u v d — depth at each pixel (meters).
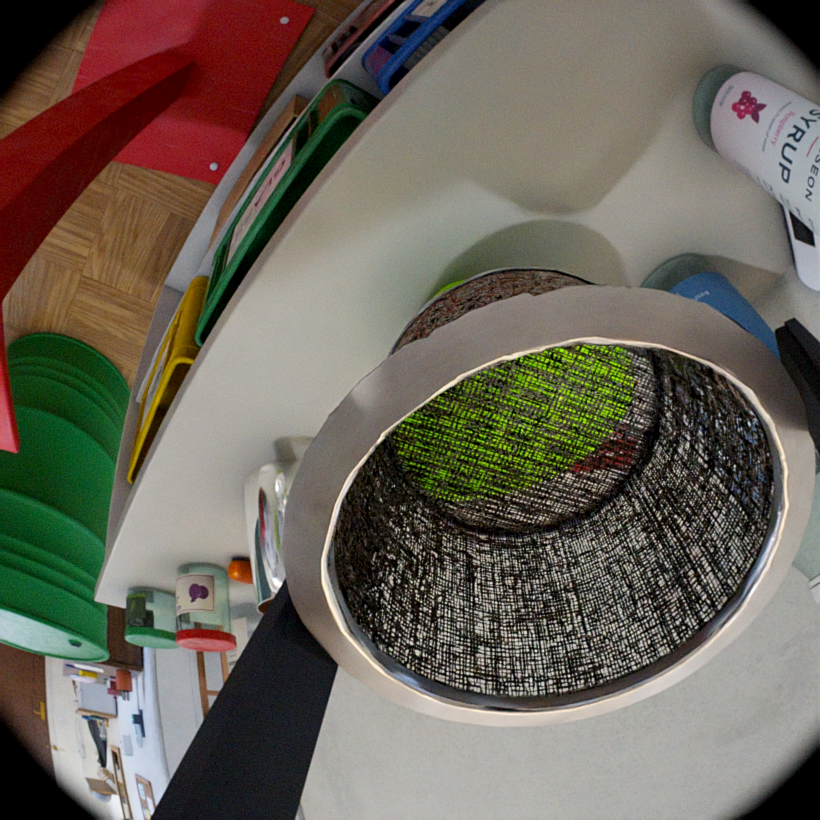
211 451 0.360
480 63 0.180
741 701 0.259
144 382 0.828
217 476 0.388
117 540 0.446
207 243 1.057
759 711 0.242
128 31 0.595
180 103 0.791
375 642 0.071
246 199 0.602
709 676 0.293
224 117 0.855
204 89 0.784
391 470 0.114
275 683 0.064
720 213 0.270
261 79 0.808
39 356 1.082
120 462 0.760
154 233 1.041
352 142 0.212
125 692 1.486
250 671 0.061
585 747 0.346
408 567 0.095
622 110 0.206
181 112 0.810
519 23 0.164
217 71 0.760
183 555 0.494
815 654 0.226
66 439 1.034
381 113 0.198
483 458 0.114
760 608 0.060
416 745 0.491
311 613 0.063
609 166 0.235
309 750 0.061
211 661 2.309
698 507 0.083
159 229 1.038
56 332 1.158
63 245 0.961
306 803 0.591
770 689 0.244
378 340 0.310
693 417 0.086
